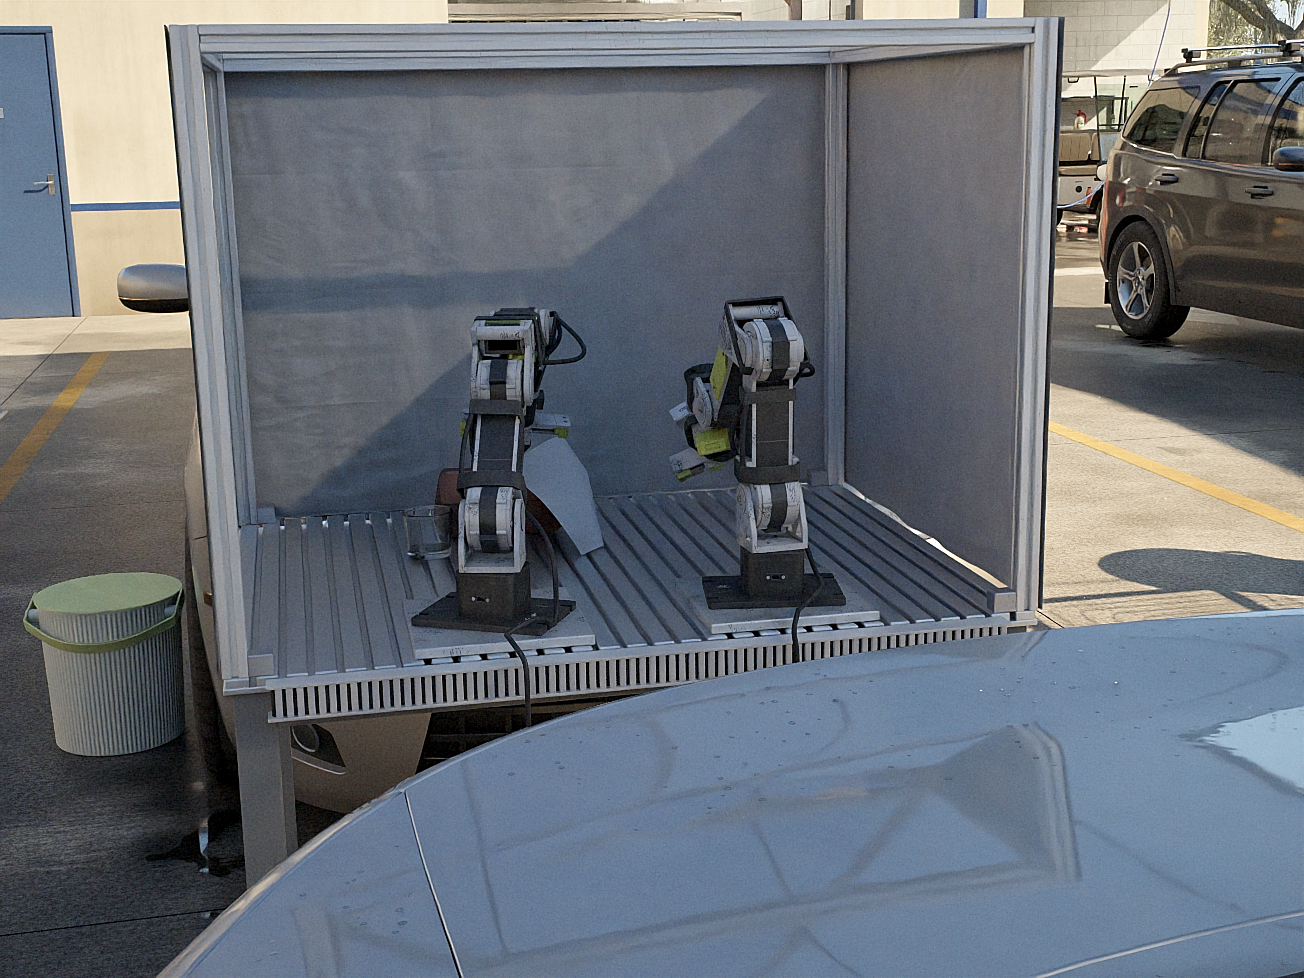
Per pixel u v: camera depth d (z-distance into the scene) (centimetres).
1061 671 120.4
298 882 95.3
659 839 96.9
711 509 277.2
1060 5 2362.2
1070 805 97.8
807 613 214.5
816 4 1867.8
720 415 231.8
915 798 100.3
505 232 275.3
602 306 281.1
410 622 214.1
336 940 87.9
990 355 229.9
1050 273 209.9
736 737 111.0
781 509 218.1
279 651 211.7
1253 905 83.3
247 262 267.4
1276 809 95.8
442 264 274.2
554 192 275.5
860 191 277.6
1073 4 2365.9
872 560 244.1
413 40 187.6
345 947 86.9
